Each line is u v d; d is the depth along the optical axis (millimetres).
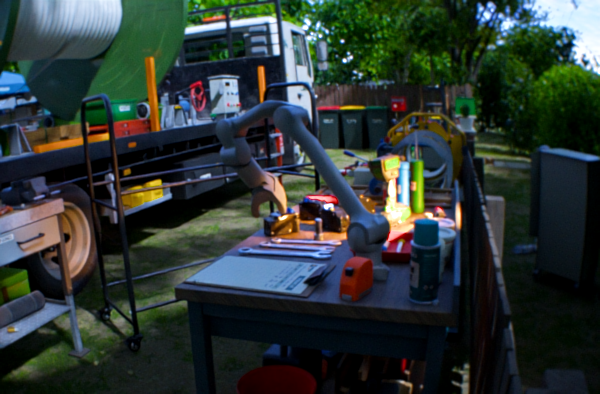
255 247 1516
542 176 2694
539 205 2763
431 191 2057
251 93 7033
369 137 10887
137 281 3623
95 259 3571
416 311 983
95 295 3375
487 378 1125
